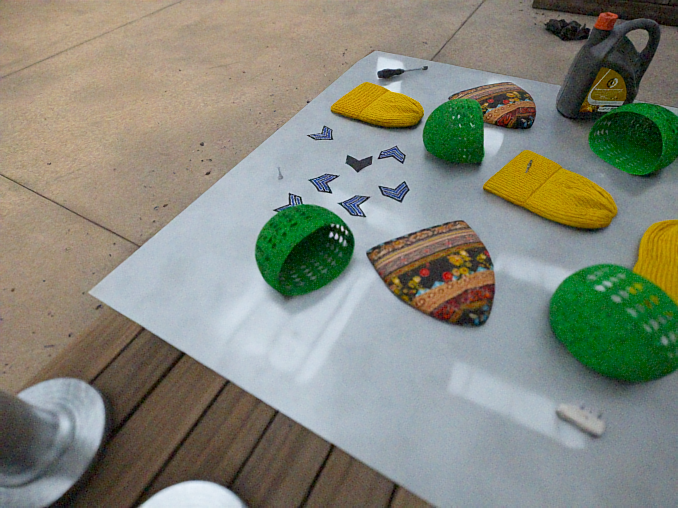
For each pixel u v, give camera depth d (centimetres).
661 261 76.2
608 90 107.5
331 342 70.2
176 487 53.7
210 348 70.3
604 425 59.2
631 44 102.3
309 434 60.3
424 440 58.8
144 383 66.8
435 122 100.3
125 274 82.6
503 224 88.2
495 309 73.5
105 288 80.3
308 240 86.8
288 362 68.0
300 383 65.4
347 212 92.7
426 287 73.2
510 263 80.7
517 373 65.1
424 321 72.4
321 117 121.9
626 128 108.0
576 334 62.6
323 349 69.4
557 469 55.6
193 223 92.2
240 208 95.1
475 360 66.9
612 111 100.2
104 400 63.3
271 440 59.9
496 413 61.0
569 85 111.9
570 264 79.9
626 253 81.3
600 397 62.0
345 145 111.3
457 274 74.2
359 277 79.7
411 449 58.0
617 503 52.7
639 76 107.9
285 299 76.8
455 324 71.7
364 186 98.9
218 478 56.7
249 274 81.3
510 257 81.7
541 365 65.9
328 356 68.4
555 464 56.0
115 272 83.0
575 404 61.5
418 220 90.0
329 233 86.6
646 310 57.8
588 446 57.4
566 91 113.5
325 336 71.1
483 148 107.4
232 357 69.0
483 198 94.2
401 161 105.0
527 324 71.1
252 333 72.0
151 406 64.1
